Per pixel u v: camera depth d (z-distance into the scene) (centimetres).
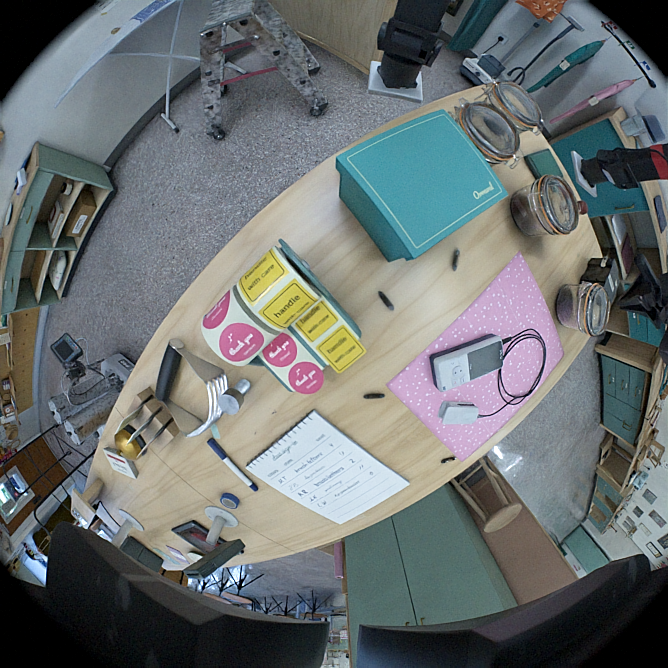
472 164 18.0
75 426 60.0
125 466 35.4
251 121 97.2
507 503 93.7
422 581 75.2
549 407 147.7
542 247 30.5
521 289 31.9
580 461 177.6
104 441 36.2
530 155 25.5
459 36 54.3
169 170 100.0
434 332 32.9
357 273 30.8
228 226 111.7
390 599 72.9
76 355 87.2
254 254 29.6
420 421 36.0
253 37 35.1
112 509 44.2
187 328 31.3
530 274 31.4
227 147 100.4
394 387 34.4
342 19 45.7
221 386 31.4
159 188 102.2
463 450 38.1
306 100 95.6
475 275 31.3
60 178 52.7
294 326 26.6
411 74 19.4
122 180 96.4
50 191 50.7
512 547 80.6
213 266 29.6
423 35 10.4
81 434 62.3
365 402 34.8
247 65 83.2
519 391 36.0
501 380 34.8
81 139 47.6
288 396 34.1
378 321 32.2
